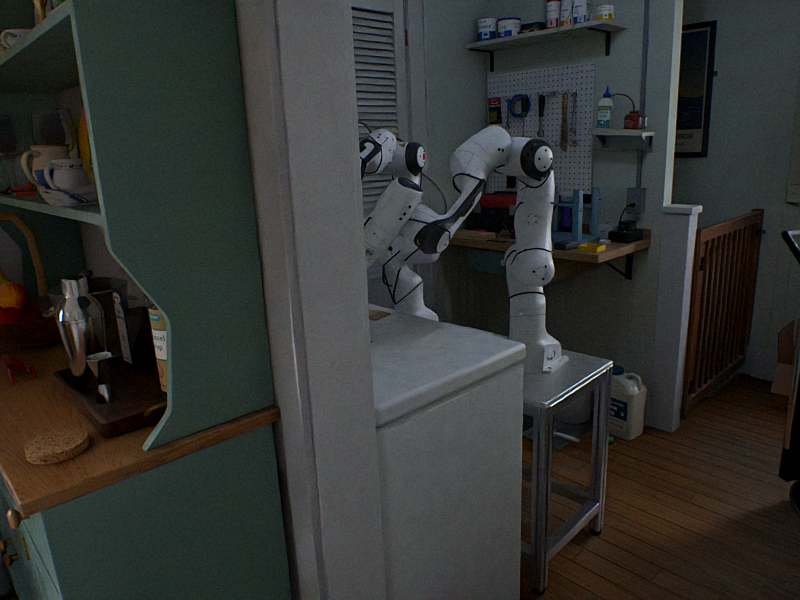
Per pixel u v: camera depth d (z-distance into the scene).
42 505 0.801
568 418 2.831
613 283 2.777
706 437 2.657
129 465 0.878
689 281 2.561
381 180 2.714
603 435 1.923
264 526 1.072
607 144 2.641
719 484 2.295
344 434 1.037
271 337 1.033
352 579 1.109
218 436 0.975
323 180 0.922
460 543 1.434
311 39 0.867
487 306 3.376
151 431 0.977
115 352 1.325
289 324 0.937
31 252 1.637
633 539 2.004
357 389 1.041
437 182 2.938
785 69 2.896
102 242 1.663
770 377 3.228
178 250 0.898
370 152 1.723
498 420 1.462
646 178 2.560
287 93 0.854
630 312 2.743
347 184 0.955
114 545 0.883
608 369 1.870
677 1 2.338
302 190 0.898
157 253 0.876
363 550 1.117
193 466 0.955
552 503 2.227
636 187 2.588
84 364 1.120
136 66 0.813
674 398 2.667
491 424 1.444
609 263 2.556
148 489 0.908
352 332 1.012
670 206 2.498
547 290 3.060
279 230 0.902
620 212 2.681
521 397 1.518
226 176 0.932
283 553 1.113
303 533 1.055
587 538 2.022
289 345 0.951
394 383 1.277
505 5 2.895
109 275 1.677
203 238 0.922
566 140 2.761
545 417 1.612
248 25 0.851
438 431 1.307
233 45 0.905
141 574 0.920
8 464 0.884
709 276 2.727
